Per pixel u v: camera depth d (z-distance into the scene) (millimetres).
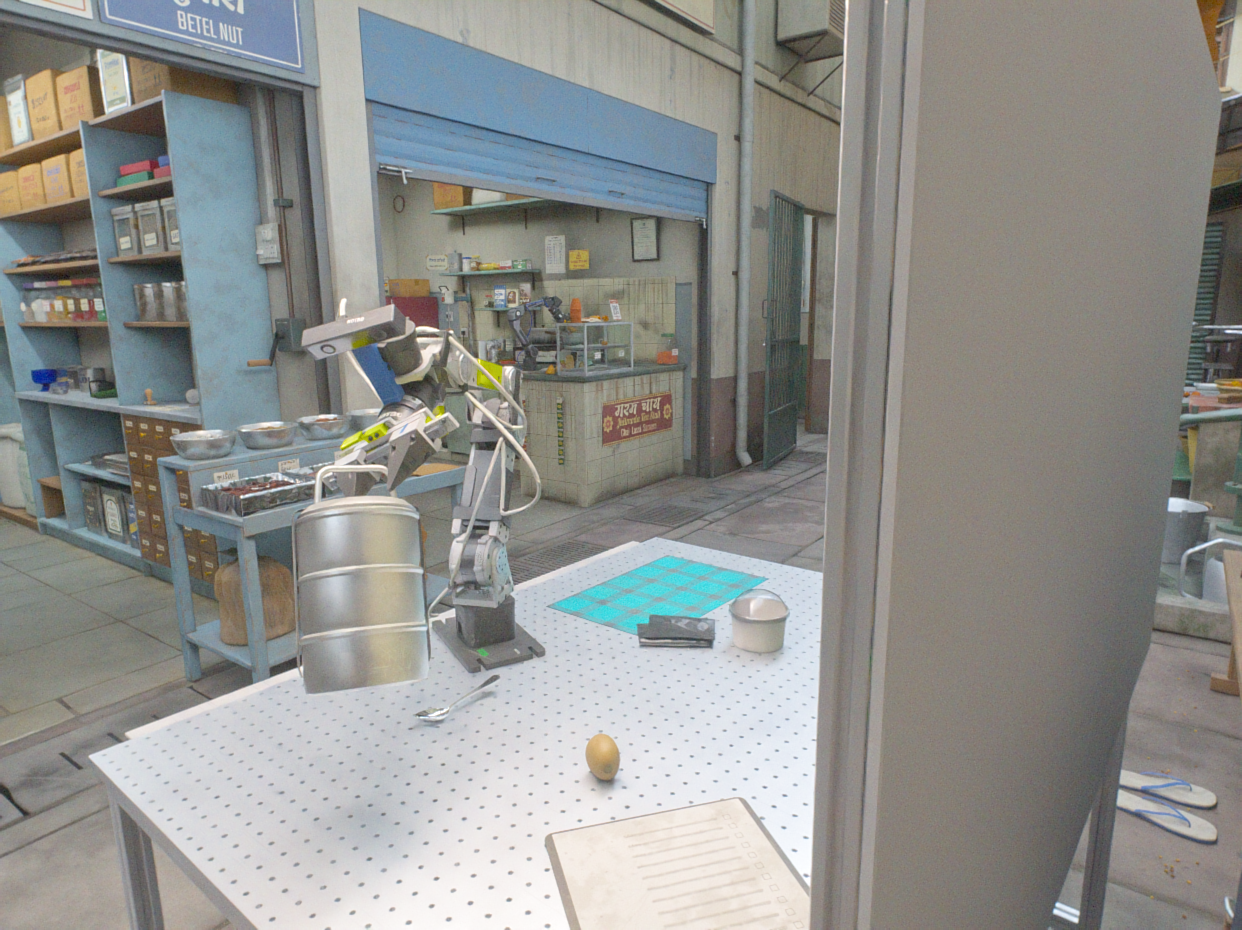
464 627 1255
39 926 1659
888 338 254
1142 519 909
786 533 4438
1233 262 10510
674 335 5877
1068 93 379
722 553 1739
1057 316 419
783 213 6398
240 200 3272
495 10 3648
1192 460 4863
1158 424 924
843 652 287
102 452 4435
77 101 3528
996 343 331
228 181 3224
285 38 2834
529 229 6535
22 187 4056
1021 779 499
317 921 705
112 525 4119
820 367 7737
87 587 3721
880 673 274
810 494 5343
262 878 759
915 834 324
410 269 7478
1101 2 412
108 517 4132
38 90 3742
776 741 985
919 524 280
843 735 292
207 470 2529
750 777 911
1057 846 670
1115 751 1267
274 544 3564
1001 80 293
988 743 411
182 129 3058
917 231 245
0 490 5060
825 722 291
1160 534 1144
